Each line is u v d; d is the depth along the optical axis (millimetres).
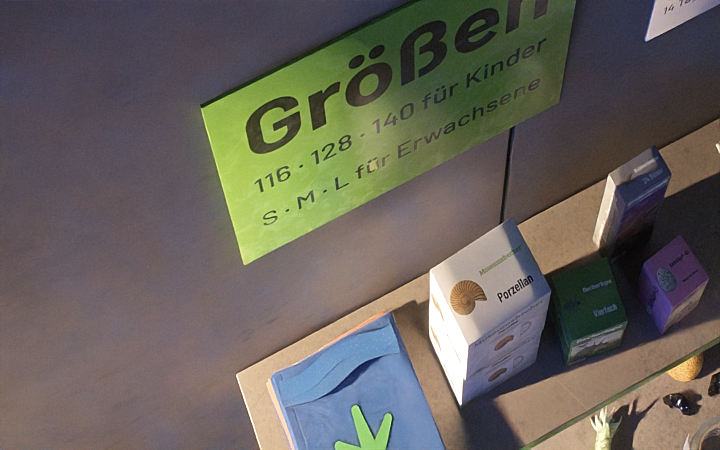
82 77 1023
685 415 2022
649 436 2011
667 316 1575
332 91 1205
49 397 1430
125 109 1083
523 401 1593
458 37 1238
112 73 1037
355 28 1155
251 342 1577
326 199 1366
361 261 1548
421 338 1630
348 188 1370
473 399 1589
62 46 983
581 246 1670
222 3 1036
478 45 1268
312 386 1581
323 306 1597
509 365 1563
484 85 1338
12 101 1005
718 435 2004
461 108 1353
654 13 1397
